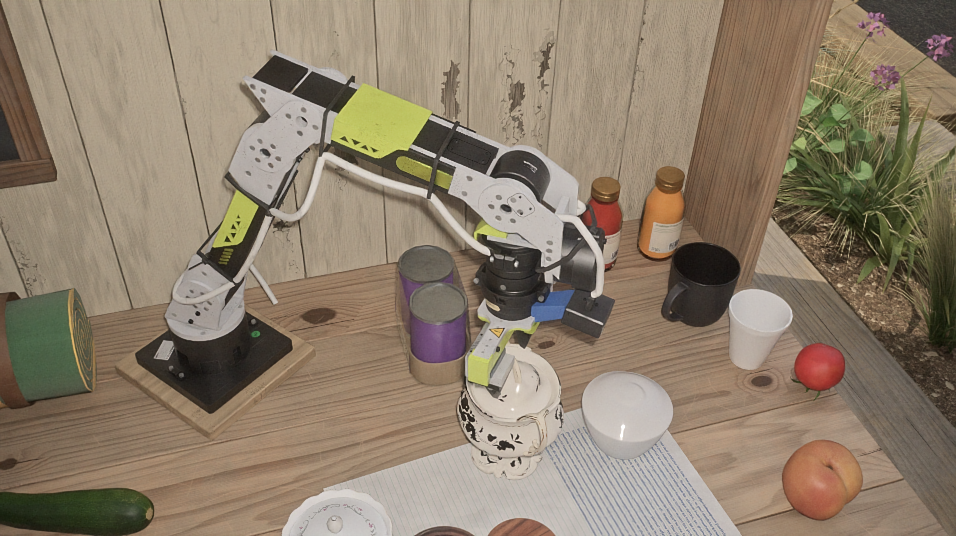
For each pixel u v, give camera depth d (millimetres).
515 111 1273
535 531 1037
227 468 1097
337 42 1128
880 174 1875
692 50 1298
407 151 862
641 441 1065
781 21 1148
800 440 1153
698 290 1238
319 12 1097
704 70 1327
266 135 900
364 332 1273
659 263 1400
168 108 1116
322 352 1242
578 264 894
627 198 1443
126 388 1185
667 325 1300
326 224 1299
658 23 1252
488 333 953
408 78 1190
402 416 1164
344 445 1127
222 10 1060
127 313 1287
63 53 1036
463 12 1153
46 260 1200
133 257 1237
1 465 1091
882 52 2188
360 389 1195
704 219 1427
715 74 1320
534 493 1082
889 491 1099
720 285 1230
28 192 1131
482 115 1261
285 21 1091
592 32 1229
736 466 1121
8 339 1074
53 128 1089
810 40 1107
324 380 1205
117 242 1215
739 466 1121
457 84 1218
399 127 877
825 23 1097
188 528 1035
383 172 1272
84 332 1164
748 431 1162
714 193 1383
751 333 1177
